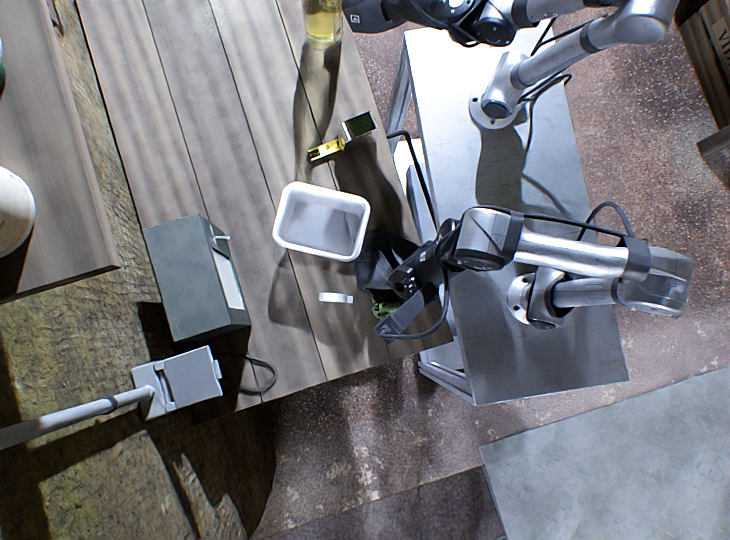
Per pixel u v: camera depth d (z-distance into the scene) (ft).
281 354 4.079
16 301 2.326
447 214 3.920
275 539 6.722
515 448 6.553
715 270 6.802
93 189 1.747
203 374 3.120
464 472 6.810
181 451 3.644
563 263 2.279
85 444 2.510
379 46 7.091
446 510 6.764
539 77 3.309
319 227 4.174
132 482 2.836
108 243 1.727
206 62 4.312
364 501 6.506
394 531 6.735
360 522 6.744
